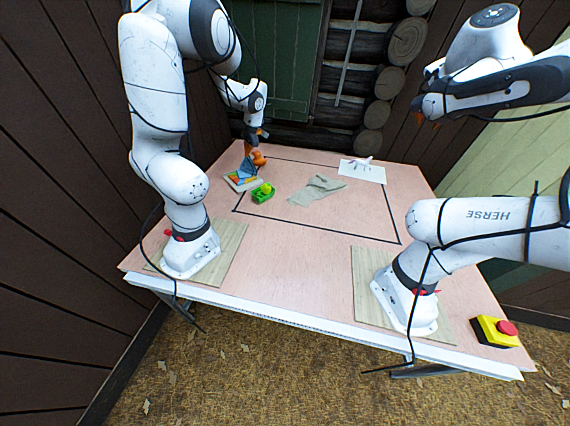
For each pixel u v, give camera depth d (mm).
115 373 924
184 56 414
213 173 1102
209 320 1252
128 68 336
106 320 832
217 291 621
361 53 1141
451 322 591
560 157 899
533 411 1023
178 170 423
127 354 976
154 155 452
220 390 1017
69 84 567
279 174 1131
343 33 1104
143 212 916
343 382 1067
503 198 323
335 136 1517
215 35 367
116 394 955
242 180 1013
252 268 686
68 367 714
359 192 1046
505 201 313
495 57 370
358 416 975
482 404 1032
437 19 1040
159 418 934
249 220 853
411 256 508
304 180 1100
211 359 1104
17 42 461
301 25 1056
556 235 239
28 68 485
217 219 831
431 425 966
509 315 1315
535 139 1020
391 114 1400
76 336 722
